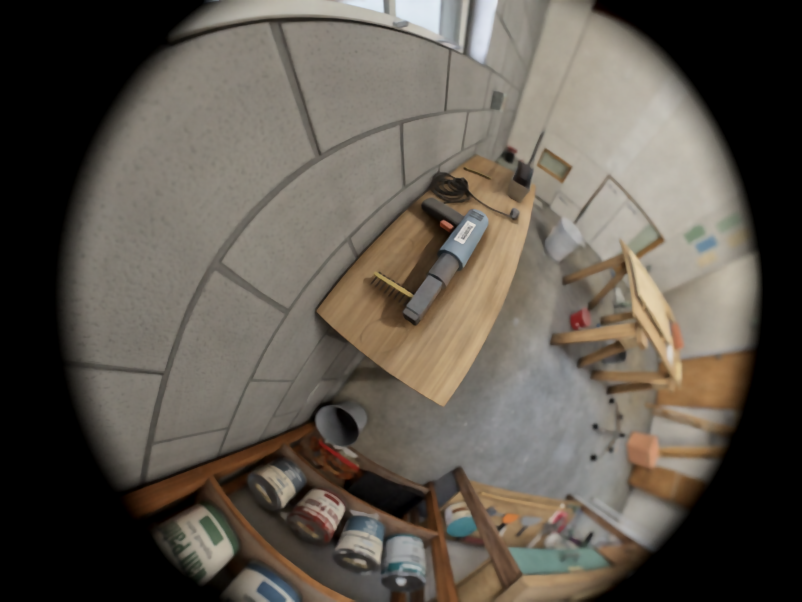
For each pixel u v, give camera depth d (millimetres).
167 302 66
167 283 63
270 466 299
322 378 642
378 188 348
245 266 176
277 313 285
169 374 69
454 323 378
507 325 1111
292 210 206
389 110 196
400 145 301
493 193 541
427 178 490
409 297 365
